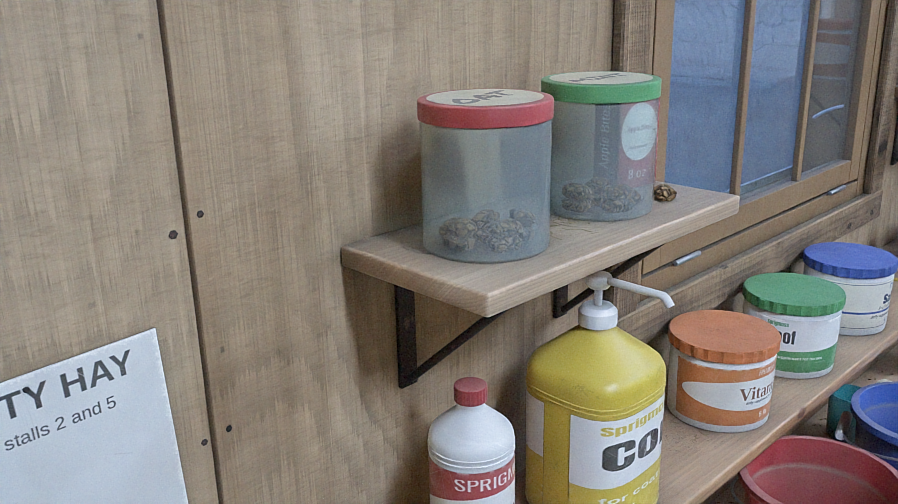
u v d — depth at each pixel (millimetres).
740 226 1447
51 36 609
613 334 972
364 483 932
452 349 868
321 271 828
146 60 662
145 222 689
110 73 645
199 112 703
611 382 931
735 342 1194
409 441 969
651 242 865
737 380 1179
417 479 993
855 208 1758
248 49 722
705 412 1207
